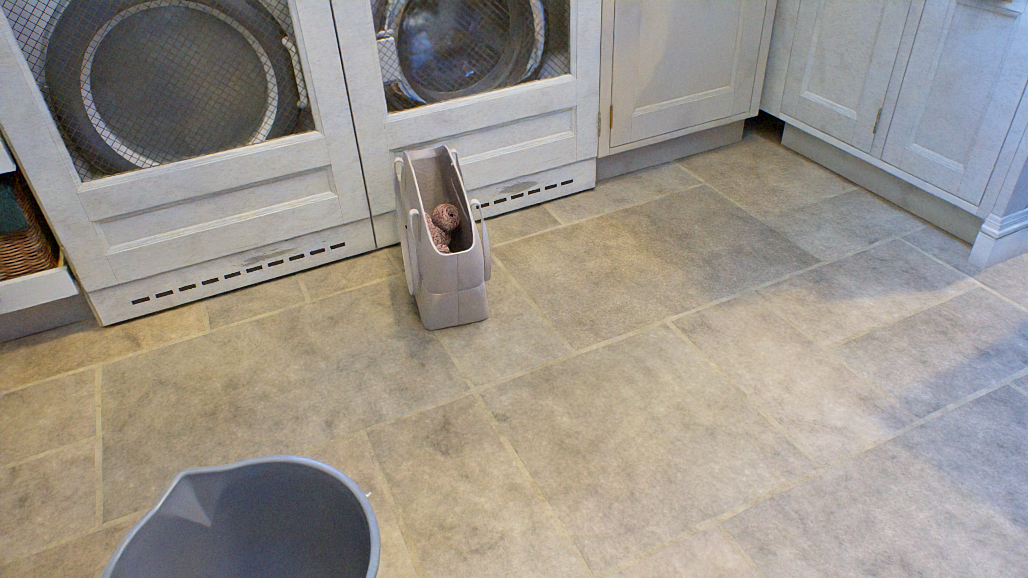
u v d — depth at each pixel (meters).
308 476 0.915
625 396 1.353
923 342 1.432
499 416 1.328
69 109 1.389
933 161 1.666
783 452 1.229
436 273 1.359
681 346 1.458
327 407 1.369
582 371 1.414
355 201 1.683
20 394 1.440
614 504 1.161
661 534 1.113
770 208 1.869
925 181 1.703
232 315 1.615
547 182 1.903
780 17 1.956
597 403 1.342
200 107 1.435
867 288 1.580
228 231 1.588
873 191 1.906
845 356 1.411
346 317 1.589
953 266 1.629
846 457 1.214
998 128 1.507
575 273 1.680
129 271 1.540
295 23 1.424
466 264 1.347
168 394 1.419
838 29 1.808
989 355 1.393
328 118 1.550
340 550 0.966
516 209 1.929
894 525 1.105
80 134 1.420
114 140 1.471
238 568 0.972
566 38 1.813
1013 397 1.303
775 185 1.964
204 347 1.530
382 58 1.541
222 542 0.943
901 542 1.082
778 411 1.304
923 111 1.660
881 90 1.736
